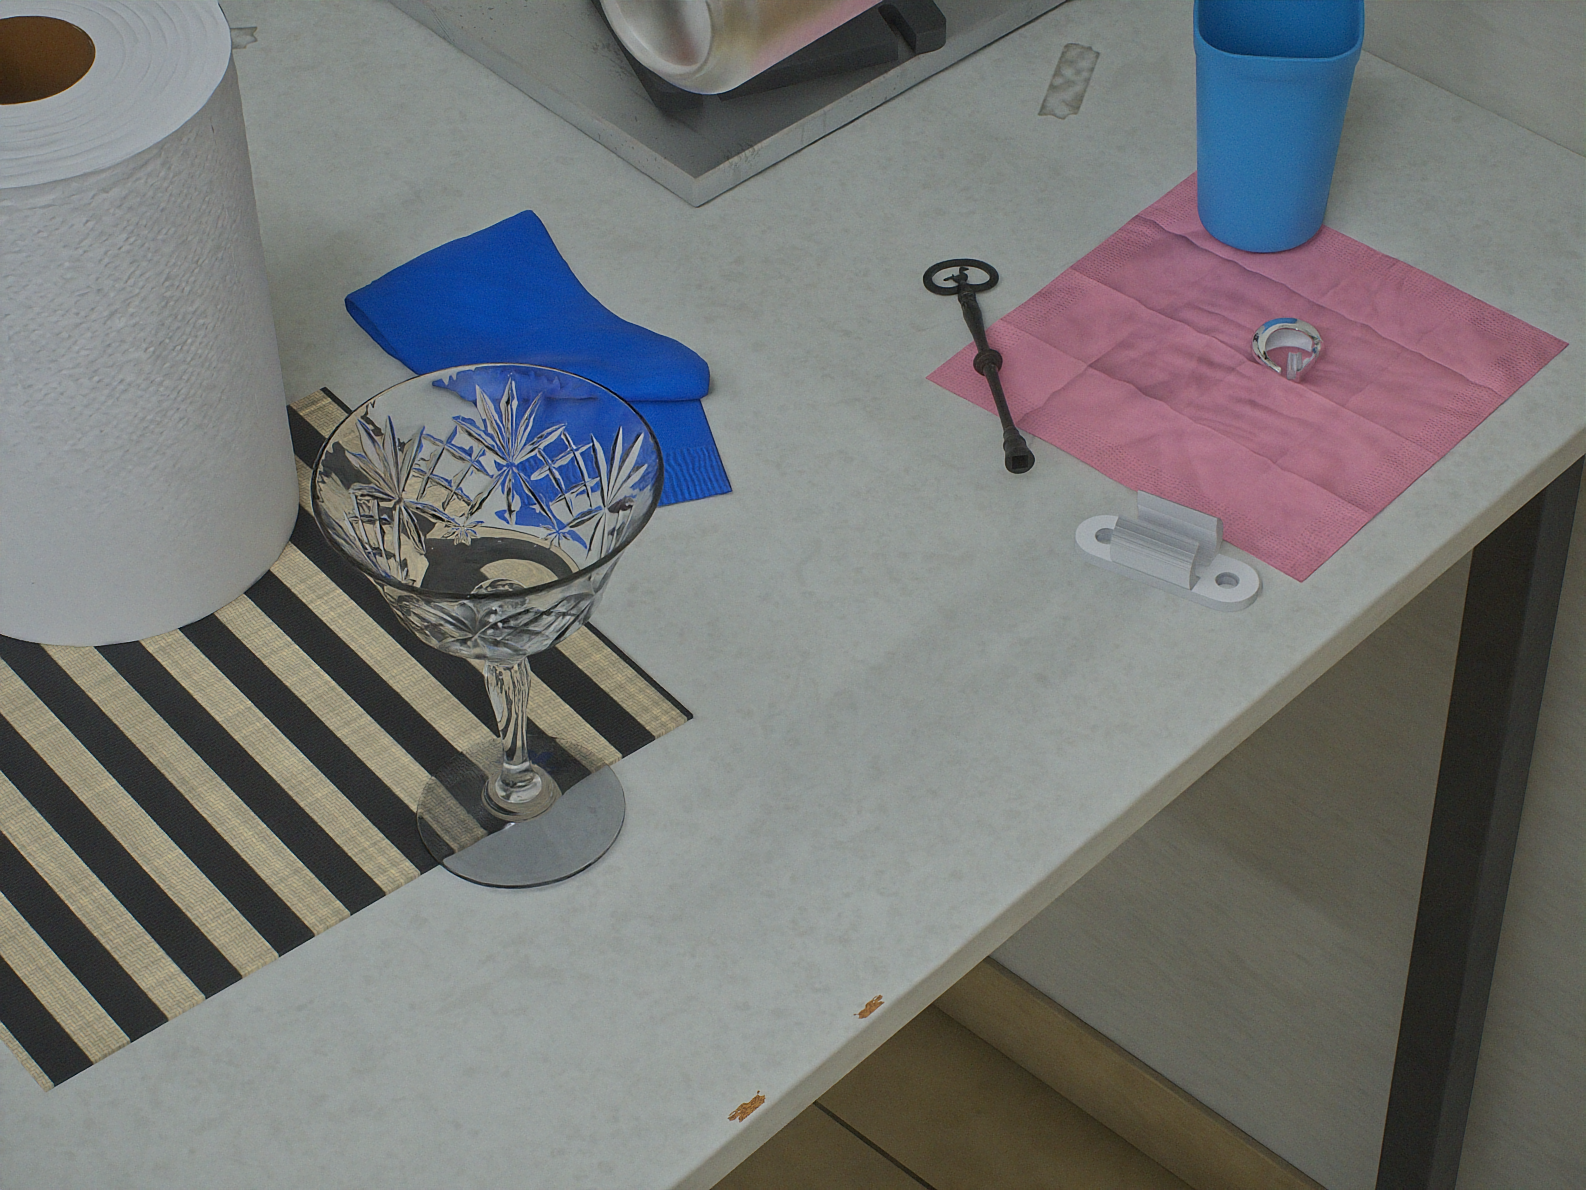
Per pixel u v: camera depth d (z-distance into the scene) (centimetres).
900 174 146.1
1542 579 150.7
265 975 115.8
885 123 148.6
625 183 146.0
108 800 121.3
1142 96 149.7
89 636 126.3
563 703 124.2
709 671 125.5
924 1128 211.4
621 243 143.1
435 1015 114.5
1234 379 136.3
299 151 148.0
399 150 147.9
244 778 121.9
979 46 151.9
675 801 121.1
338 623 127.3
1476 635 153.9
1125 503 131.5
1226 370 136.6
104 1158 110.6
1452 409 134.8
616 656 125.9
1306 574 128.4
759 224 143.9
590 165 146.9
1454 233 142.6
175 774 122.1
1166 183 145.3
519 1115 111.5
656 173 145.4
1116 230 143.2
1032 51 152.1
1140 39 152.6
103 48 118.3
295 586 128.7
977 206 144.5
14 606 125.8
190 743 123.2
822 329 139.0
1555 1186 184.2
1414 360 136.8
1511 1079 182.1
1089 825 119.9
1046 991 209.6
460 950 116.5
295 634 127.0
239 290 121.6
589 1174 109.8
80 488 121.6
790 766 122.1
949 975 116.6
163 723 123.9
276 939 116.7
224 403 123.0
